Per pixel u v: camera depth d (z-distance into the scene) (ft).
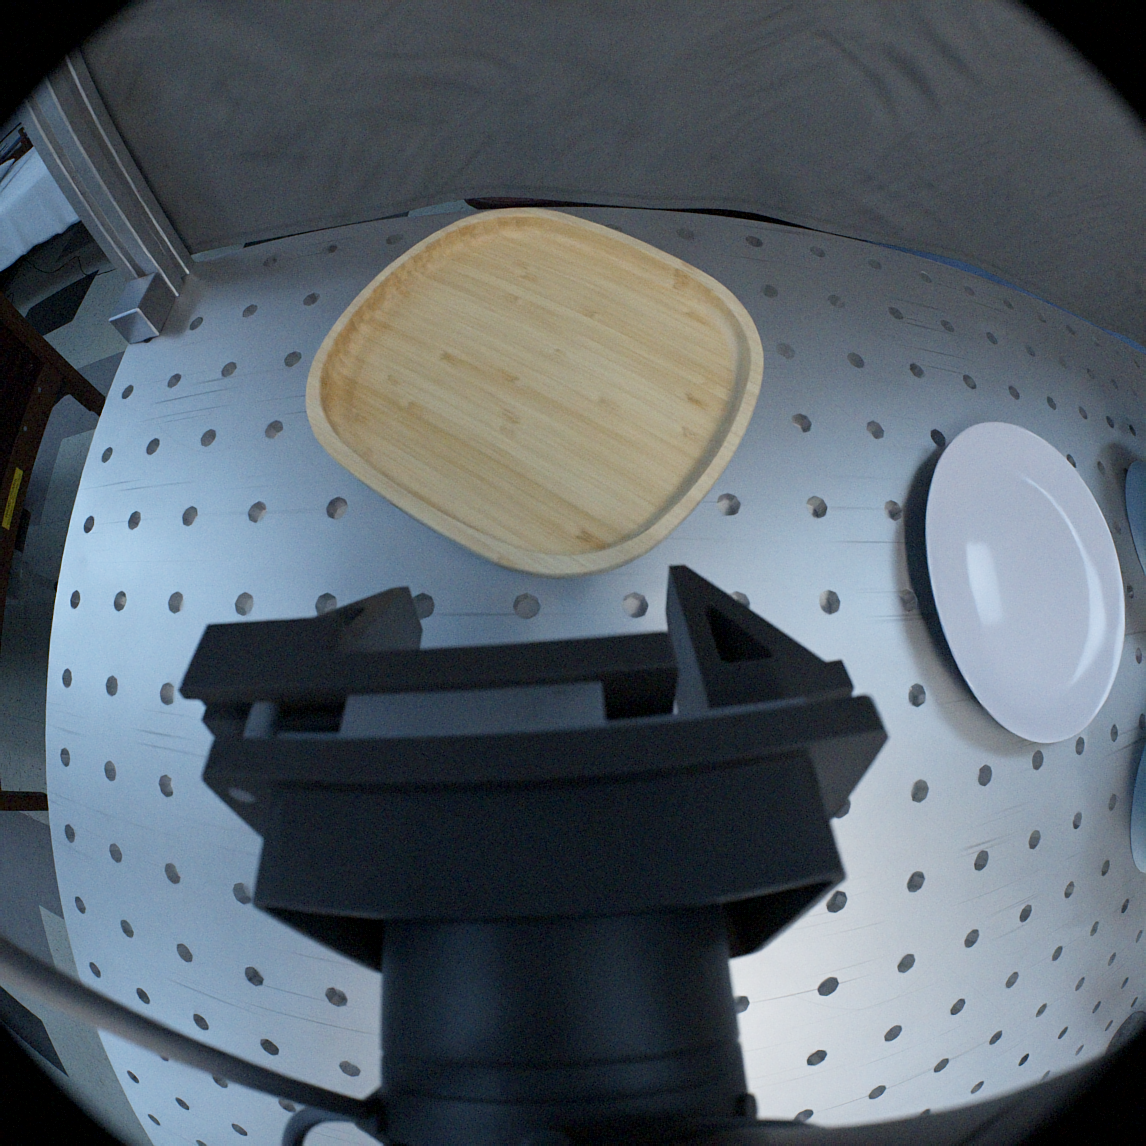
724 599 0.427
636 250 0.775
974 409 1.005
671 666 0.275
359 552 0.889
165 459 0.935
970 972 0.685
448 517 0.645
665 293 0.796
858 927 0.731
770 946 0.727
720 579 0.888
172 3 0.341
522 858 0.215
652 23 0.638
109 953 0.647
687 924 0.218
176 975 0.659
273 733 0.300
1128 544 0.935
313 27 0.558
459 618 0.864
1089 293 1.043
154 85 0.541
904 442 0.970
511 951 0.192
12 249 3.302
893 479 0.947
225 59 0.559
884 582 0.892
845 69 0.671
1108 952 0.641
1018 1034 0.612
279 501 0.911
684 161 0.986
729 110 0.843
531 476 0.706
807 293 1.066
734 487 0.931
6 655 3.482
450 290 0.792
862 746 0.242
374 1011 0.681
